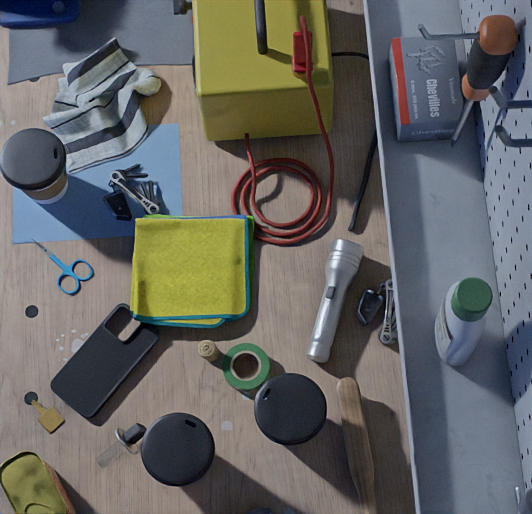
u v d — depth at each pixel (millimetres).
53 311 1485
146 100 1584
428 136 1072
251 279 1488
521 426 970
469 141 1082
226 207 1528
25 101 1589
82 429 1432
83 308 1486
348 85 1584
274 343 1463
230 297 1465
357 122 1565
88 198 1537
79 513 1398
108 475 1412
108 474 1413
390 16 1129
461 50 1114
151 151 1557
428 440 988
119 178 1531
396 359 1452
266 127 1517
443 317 952
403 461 1408
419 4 1133
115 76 1597
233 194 1527
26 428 1435
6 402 1446
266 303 1481
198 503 1398
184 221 1495
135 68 1599
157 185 1540
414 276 1038
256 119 1492
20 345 1471
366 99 1576
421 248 1047
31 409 1443
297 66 1399
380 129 1073
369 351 1456
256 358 1441
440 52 1067
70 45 1616
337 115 1569
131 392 1447
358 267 1467
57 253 1512
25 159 1447
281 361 1455
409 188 1067
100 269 1503
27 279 1501
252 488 1402
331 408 1433
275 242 1503
